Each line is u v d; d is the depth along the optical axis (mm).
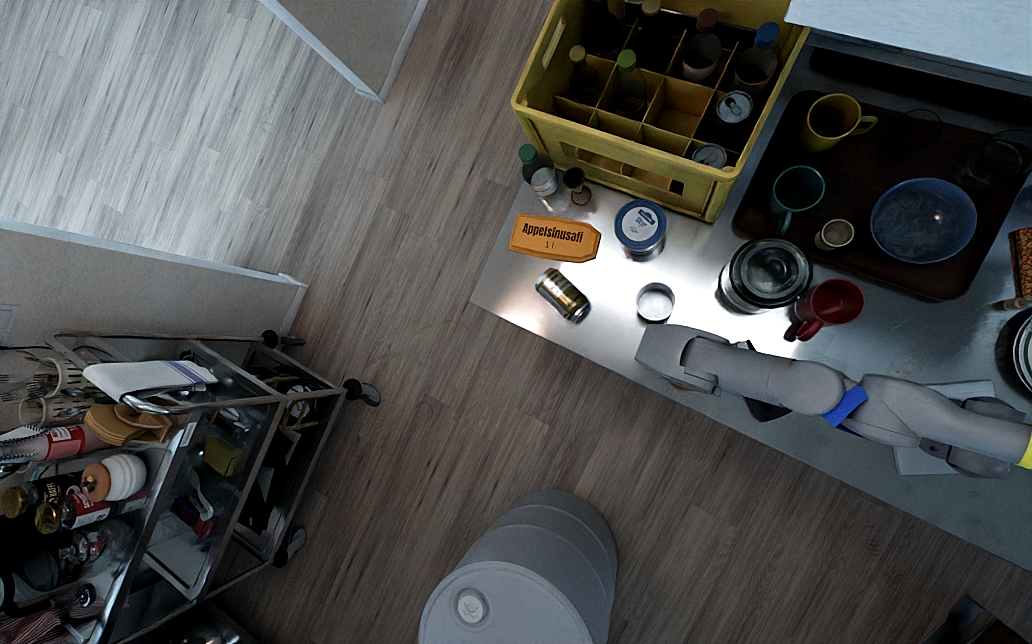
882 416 520
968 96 808
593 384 1881
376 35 2031
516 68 2046
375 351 2185
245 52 2512
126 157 2744
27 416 1352
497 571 1215
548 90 936
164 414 1240
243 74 2508
